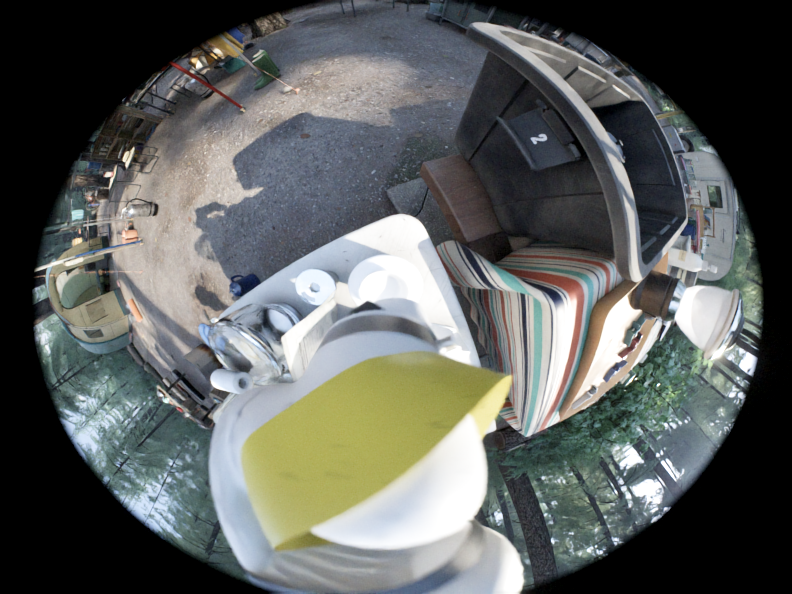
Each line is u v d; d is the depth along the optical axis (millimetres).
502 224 402
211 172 615
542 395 301
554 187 169
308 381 52
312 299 256
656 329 279
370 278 209
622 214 70
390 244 283
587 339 221
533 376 315
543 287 220
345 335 74
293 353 185
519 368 393
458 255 390
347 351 62
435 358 59
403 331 77
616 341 246
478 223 423
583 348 241
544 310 212
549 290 206
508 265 413
